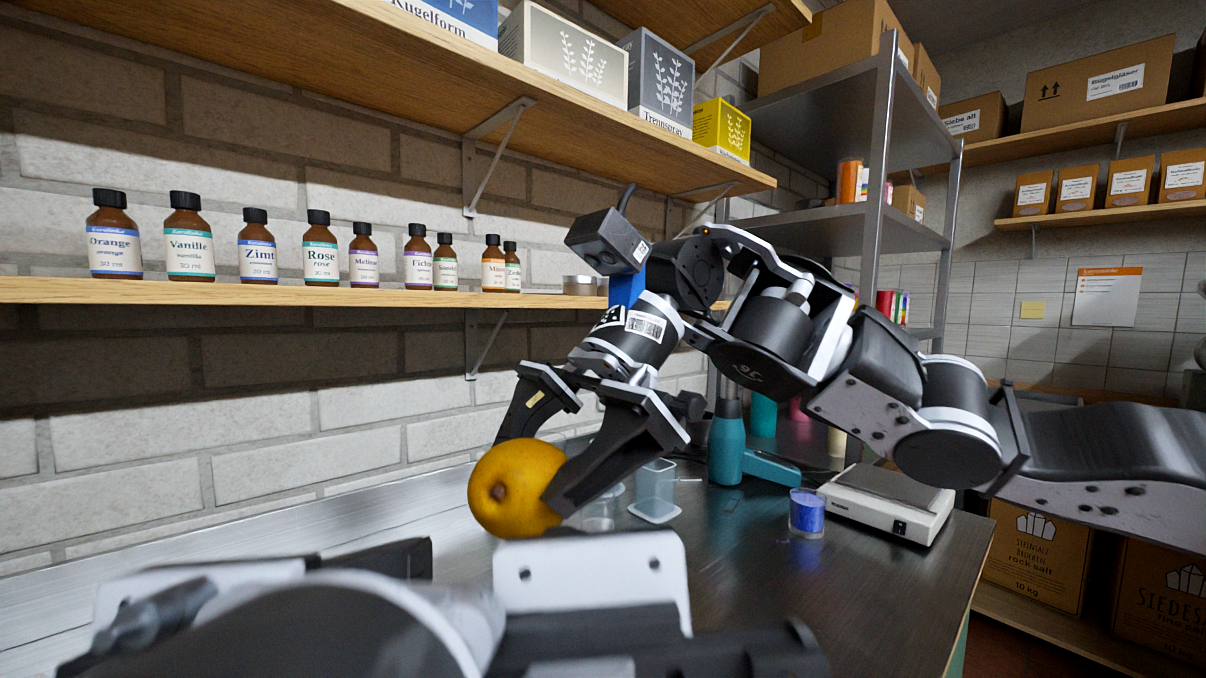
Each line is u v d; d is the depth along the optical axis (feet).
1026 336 6.303
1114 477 0.812
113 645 0.247
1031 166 6.162
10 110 1.435
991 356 6.604
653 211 3.607
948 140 4.430
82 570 1.601
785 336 0.956
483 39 1.866
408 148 2.272
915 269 7.263
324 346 2.099
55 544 1.588
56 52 1.481
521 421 1.006
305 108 1.962
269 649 0.164
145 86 1.626
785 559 2.137
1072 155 5.862
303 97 1.958
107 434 1.645
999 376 6.549
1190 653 4.473
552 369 1.062
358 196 2.133
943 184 6.918
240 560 0.332
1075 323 5.919
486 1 1.860
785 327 0.962
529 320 2.877
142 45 1.613
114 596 0.304
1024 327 6.313
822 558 2.152
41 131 1.477
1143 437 0.826
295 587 0.217
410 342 2.370
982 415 0.908
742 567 2.063
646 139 2.440
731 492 2.892
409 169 2.284
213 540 1.847
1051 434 0.932
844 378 0.918
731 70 4.163
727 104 3.077
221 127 1.777
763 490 2.934
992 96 5.752
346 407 2.186
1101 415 0.898
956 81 6.725
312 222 1.671
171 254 1.409
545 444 0.846
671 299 1.029
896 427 0.933
